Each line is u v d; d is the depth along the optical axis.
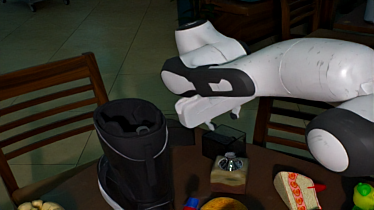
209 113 1.015
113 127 0.721
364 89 0.546
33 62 3.506
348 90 0.552
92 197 0.981
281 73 0.621
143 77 3.180
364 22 2.073
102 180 0.946
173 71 0.803
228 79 0.685
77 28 4.285
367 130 0.486
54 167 2.207
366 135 0.484
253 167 1.066
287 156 1.103
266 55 0.652
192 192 0.987
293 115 1.270
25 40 4.003
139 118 0.842
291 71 0.602
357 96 0.571
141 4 5.041
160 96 2.894
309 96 0.607
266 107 1.286
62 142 2.417
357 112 0.512
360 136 0.485
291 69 0.601
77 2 5.208
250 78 0.665
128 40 3.922
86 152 2.320
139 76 3.198
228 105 1.034
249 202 0.952
